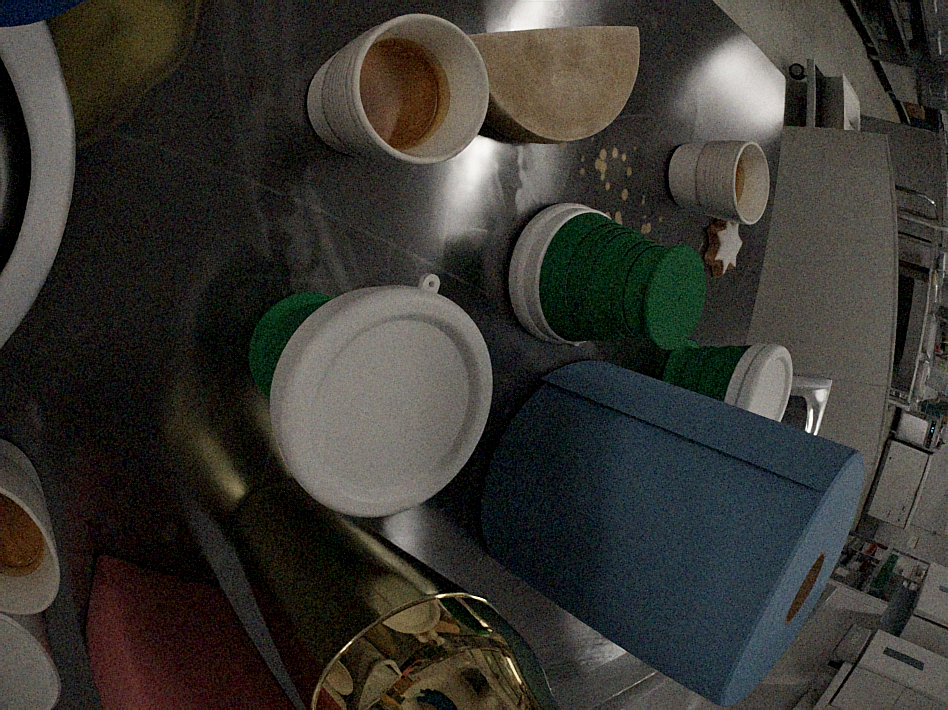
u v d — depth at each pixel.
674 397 0.342
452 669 0.163
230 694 0.190
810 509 0.241
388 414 0.215
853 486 0.288
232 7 0.211
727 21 0.437
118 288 0.219
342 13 0.245
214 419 0.262
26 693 0.180
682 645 0.261
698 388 0.451
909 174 2.214
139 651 0.178
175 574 0.263
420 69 0.244
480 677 0.163
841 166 1.265
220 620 0.245
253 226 0.252
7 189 0.129
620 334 0.323
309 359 0.187
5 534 0.168
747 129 0.488
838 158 1.307
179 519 0.260
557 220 0.337
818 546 0.265
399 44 0.234
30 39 0.107
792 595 0.262
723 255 0.483
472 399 0.236
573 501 0.324
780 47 2.224
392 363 0.211
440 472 0.234
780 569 0.231
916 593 0.669
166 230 0.227
